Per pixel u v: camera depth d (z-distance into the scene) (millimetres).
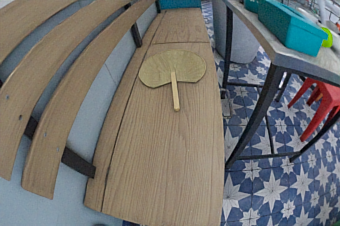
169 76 583
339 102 379
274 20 175
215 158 390
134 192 372
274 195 613
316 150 646
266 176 696
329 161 543
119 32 485
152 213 334
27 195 169
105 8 359
